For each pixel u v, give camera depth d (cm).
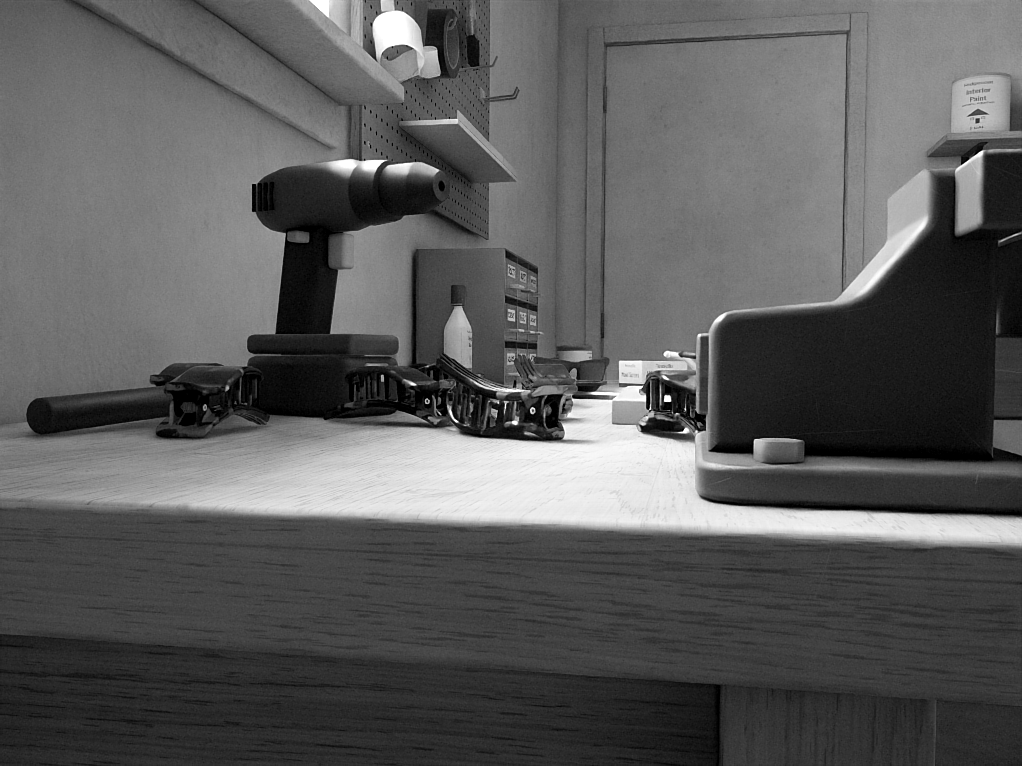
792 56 329.3
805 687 29.2
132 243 86.0
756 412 37.9
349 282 140.0
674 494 36.5
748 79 332.3
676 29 335.2
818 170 328.8
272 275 114.5
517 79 267.5
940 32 320.1
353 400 74.3
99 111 81.0
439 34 161.4
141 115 87.1
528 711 36.7
